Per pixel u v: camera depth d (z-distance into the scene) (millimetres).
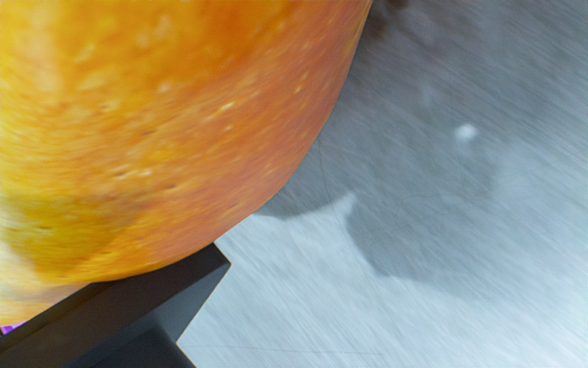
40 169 82
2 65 65
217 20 69
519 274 132
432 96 122
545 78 104
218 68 73
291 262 189
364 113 136
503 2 102
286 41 76
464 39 110
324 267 179
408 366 178
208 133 86
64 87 67
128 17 65
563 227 118
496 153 119
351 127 141
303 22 76
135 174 89
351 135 142
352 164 147
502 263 133
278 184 118
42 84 66
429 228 142
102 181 88
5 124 73
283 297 204
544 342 138
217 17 69
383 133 135
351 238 163
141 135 80
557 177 113
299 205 170
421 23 114
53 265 118
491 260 135
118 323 130
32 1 62
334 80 97
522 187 119
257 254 200
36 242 108
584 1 94
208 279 142
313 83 92
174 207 103
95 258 116
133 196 95
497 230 129
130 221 104
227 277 224
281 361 232
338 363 204
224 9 69
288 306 205
